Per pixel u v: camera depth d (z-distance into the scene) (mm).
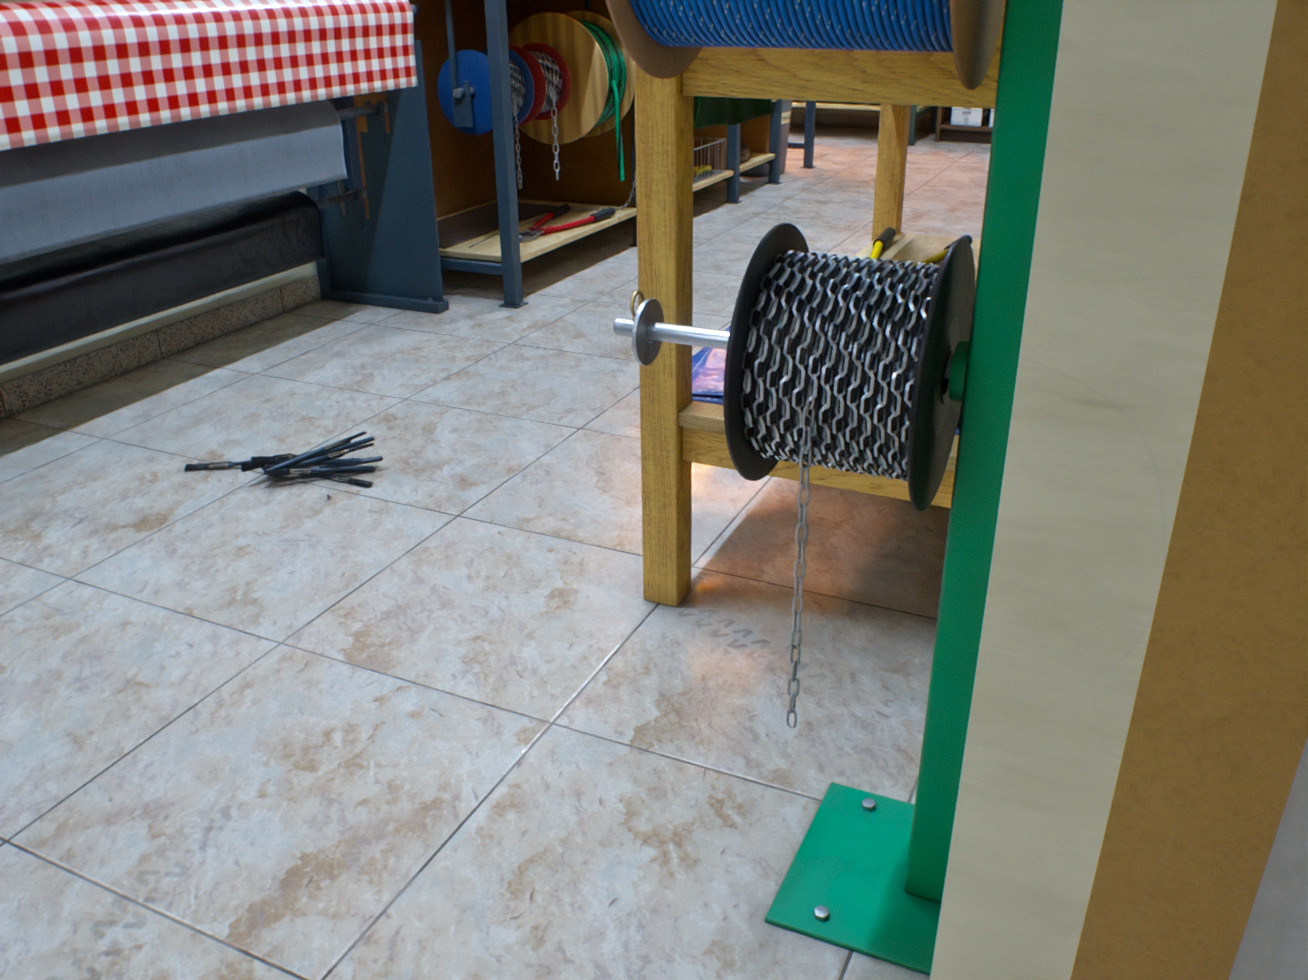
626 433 2187
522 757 1280
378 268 3029
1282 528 364
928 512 1856
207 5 2114
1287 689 384
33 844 1146
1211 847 422
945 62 1159
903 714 1349
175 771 1257
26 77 1786
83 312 2188
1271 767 398
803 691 1395
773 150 4759
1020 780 446
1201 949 441
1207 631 389
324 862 1126
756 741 1304
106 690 1402
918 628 1527
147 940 1030
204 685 1412
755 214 4198
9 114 1771
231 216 2536
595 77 3217
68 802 1207
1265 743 396
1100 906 454
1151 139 335
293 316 2977
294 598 1613
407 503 1903
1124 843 437
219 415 2299
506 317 2943
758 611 1572
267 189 2450
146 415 2304
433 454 2099
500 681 1419
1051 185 353
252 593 1626
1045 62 735
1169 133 332
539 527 1817
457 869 1117
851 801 1198
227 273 2520
